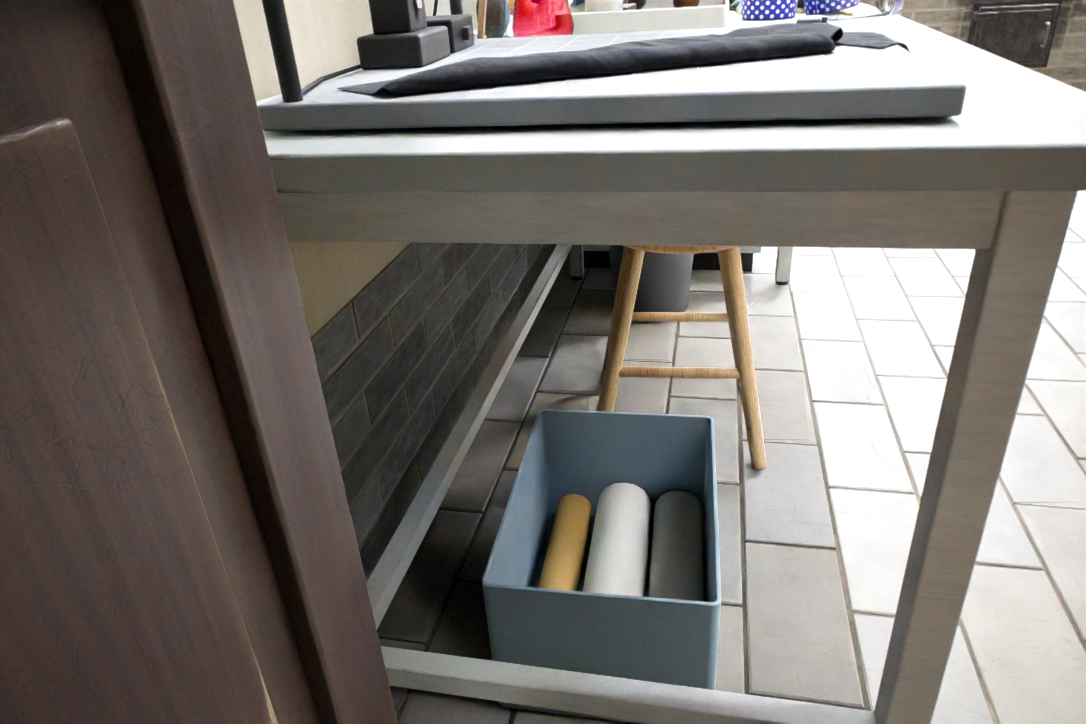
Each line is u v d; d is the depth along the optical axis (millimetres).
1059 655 1026
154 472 308
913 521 1277
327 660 451
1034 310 515
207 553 344
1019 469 1382
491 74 580
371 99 572
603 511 1217
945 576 632
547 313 2113
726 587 1172
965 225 503
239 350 352
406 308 1232
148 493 304
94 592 277
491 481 1446
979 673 1014
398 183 524
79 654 270
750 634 1089
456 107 551
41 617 253
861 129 491
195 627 337
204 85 321
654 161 481
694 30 891
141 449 300
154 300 314
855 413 1575
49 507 256
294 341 403
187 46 309
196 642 338
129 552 294
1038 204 483
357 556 491
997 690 985
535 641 931
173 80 301
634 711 800
